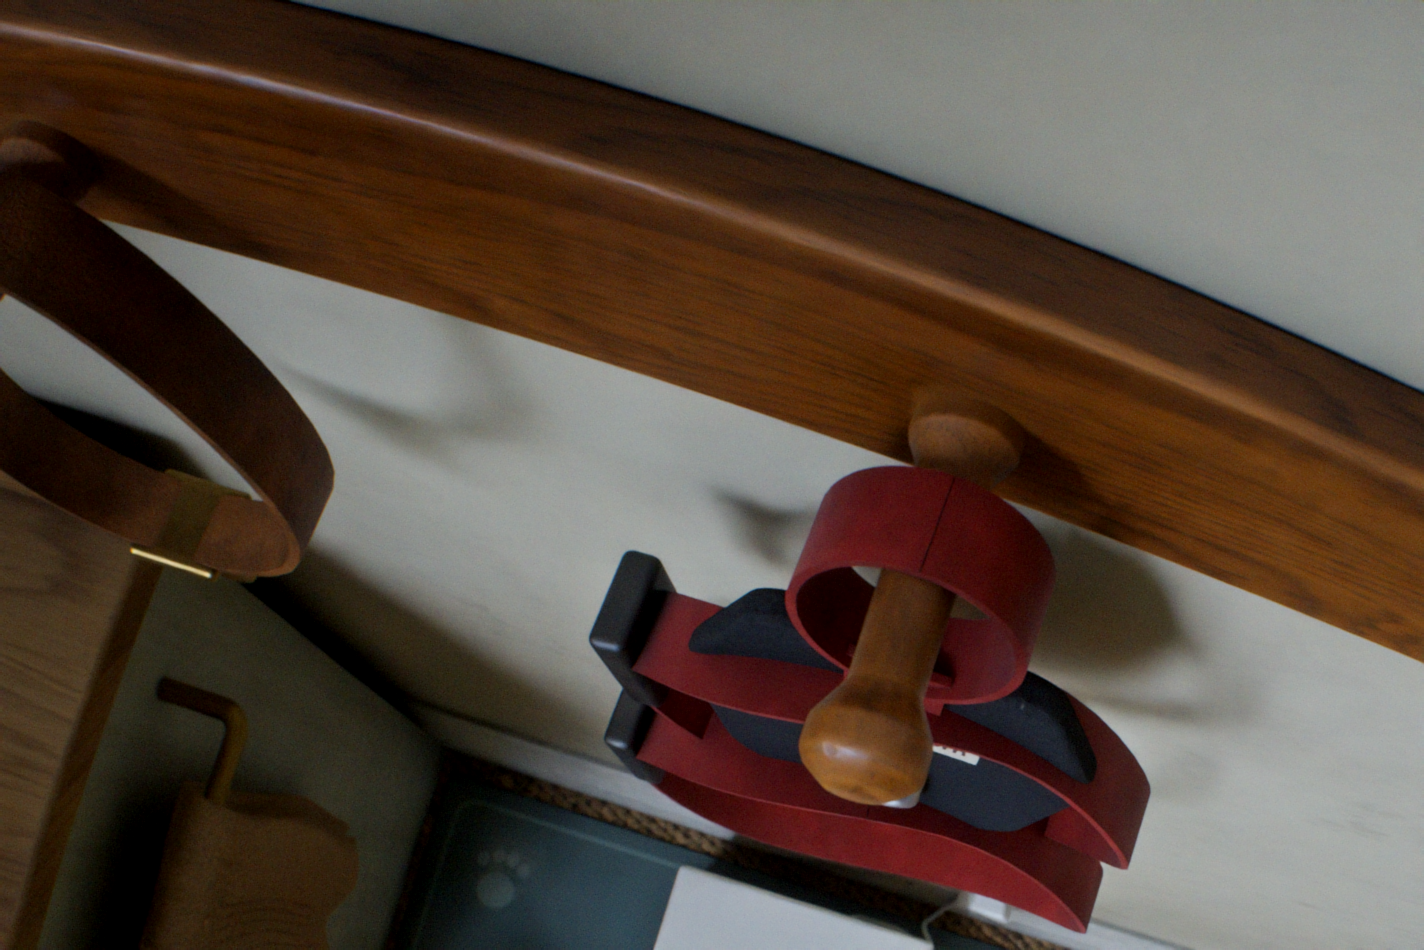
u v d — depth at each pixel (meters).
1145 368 0.214
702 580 0.487
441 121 0.188
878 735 0.223
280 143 0.199
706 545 0.442
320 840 0.744
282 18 0.181
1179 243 0.204
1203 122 0.173
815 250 0.203
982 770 0.363
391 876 1.196
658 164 0.195
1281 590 0.291
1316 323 0.215
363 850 1.073
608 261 0.222
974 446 0.242
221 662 0.663
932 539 0.236
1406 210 0.178
